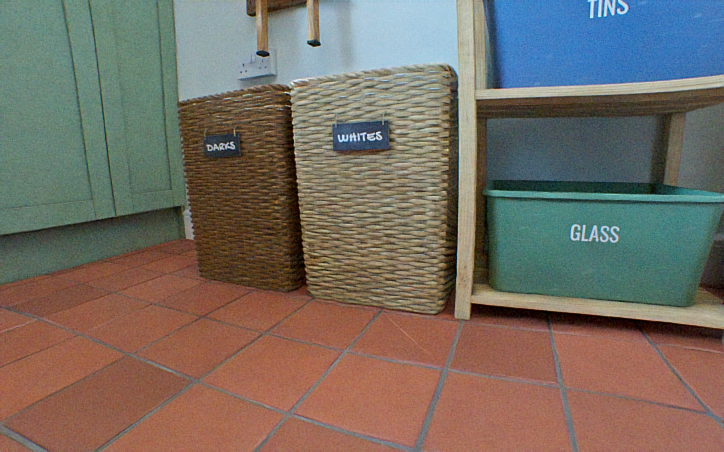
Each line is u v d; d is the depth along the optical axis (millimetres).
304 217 720
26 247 878
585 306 540
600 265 543
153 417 381
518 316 626
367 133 619
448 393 424
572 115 734
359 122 622
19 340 557
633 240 514
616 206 514
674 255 495
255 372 480
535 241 578
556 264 573
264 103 698
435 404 408
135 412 387
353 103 625
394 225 645
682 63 454
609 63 489
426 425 373
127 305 706
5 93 799
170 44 1204
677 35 449
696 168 702
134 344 546
